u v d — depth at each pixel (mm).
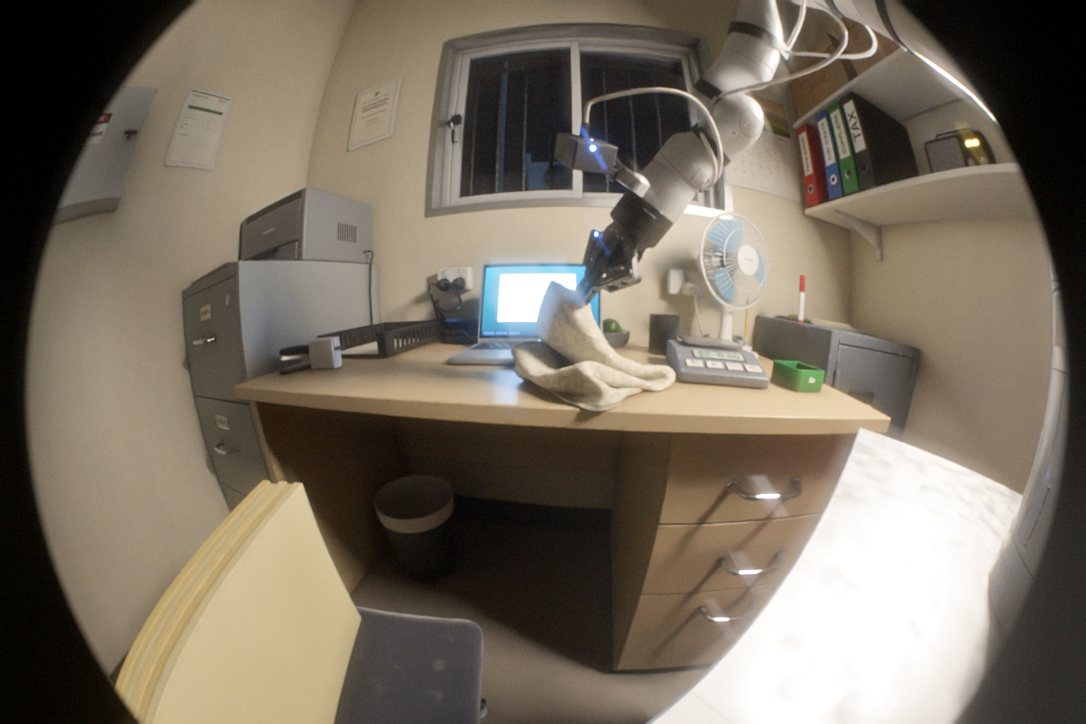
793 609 89
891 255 585
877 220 567
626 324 1024
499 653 701
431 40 761
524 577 995
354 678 237
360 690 223
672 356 620
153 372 458
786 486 427
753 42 163
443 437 1155
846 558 105
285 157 826
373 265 1033
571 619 825
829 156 553
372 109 876
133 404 375
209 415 631
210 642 83
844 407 398
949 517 88
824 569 104
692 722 57
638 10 633
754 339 963
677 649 567
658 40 721
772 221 846
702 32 627
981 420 251
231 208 658
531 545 1155
